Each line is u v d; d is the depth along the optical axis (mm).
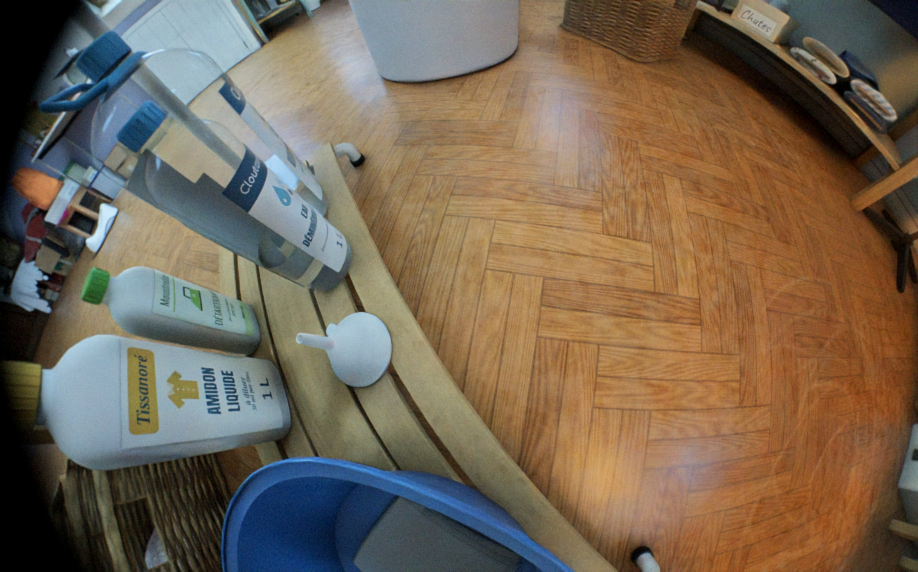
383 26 373
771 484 243
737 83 646
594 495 263
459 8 367
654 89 549
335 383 237
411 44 424
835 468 229
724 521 232
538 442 289
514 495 205
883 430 232
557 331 335
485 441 224
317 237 215
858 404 266
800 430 268
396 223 389
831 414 269
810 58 355
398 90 535
